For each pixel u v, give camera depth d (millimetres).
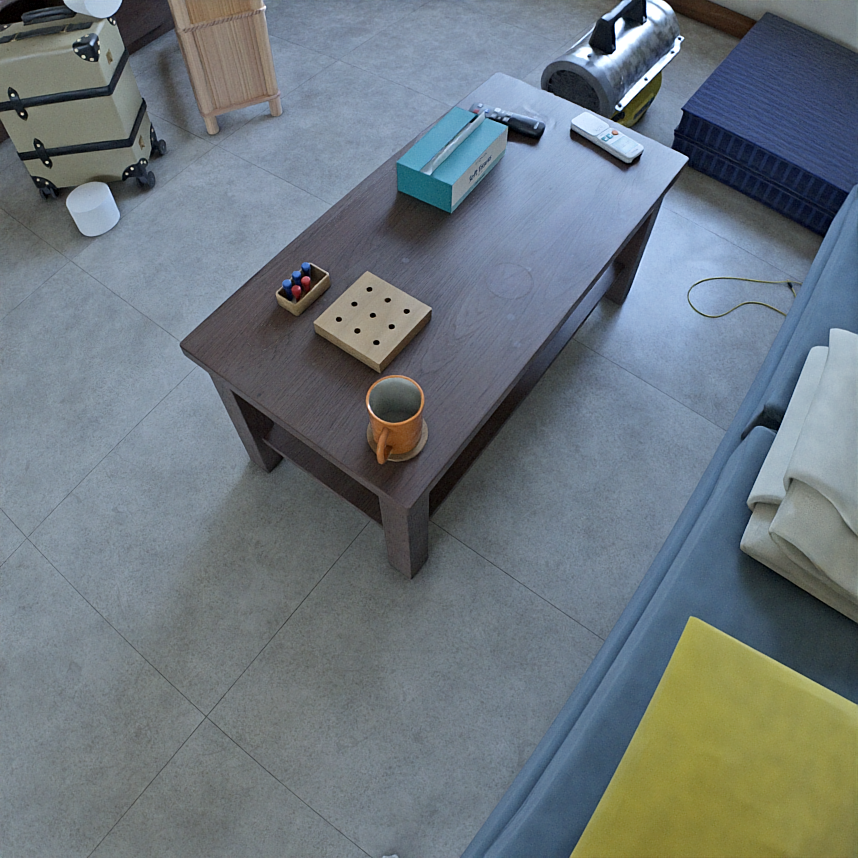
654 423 1562
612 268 1608
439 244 1226
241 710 1259
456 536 1433
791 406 1049
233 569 1397
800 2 2158
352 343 1088
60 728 1229
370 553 1415
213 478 1497
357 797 1184
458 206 1275
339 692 1278
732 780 697
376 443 1018
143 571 1392
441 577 1390
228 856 1127
